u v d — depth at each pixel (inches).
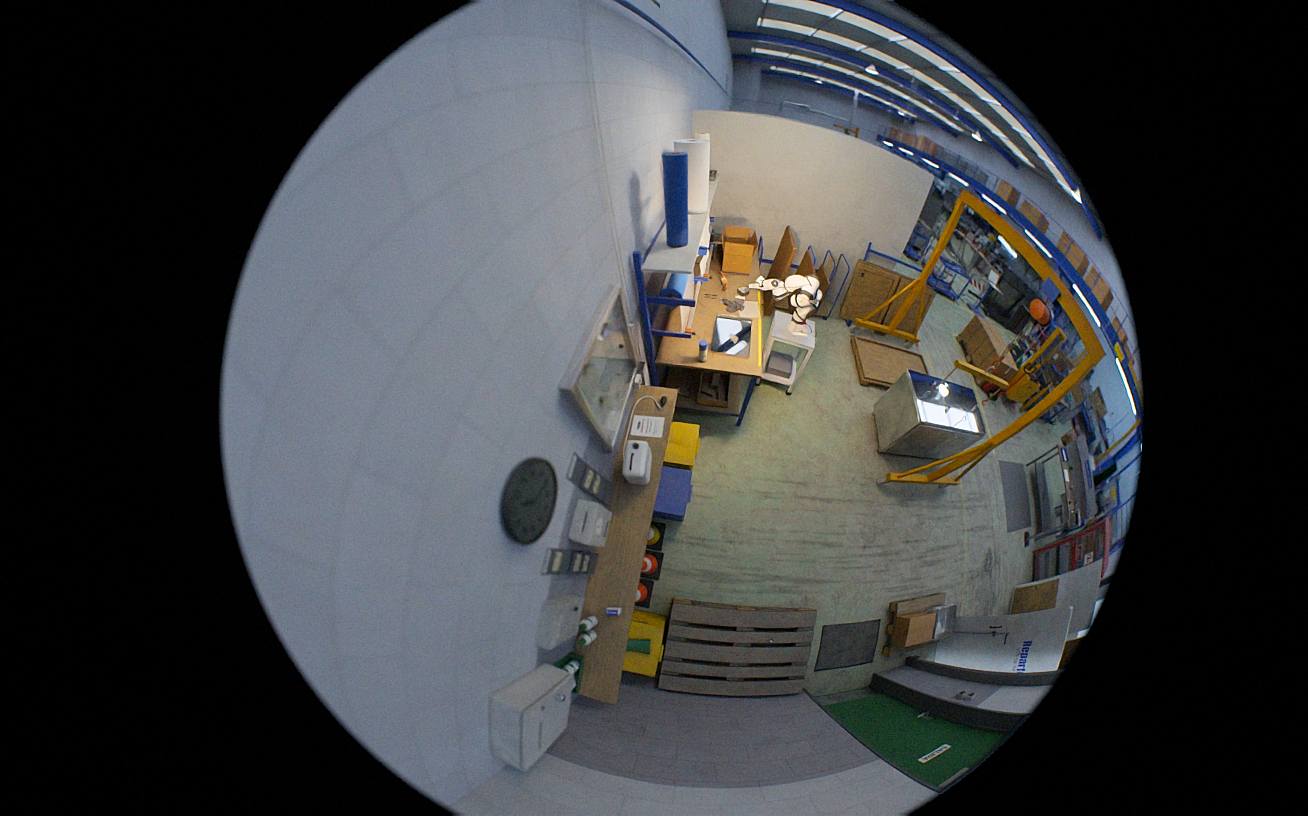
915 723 21.59
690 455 89.08
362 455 10.01
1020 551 65.99
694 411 118.46
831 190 95.59
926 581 75.60
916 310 125.58
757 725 39.85
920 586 75.14
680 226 56.33
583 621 45.81
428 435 16.41
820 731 31.88
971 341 128.83
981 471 96.03
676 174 44.70
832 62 150.80
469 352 20.05
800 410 117.73
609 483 60.24
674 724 40.38
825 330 142.10
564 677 30.12
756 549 90.95
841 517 94.39
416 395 14.86
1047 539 59.68
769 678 62.46
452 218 13.51
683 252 60.19
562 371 37.88
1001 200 132.89
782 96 418.21
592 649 46.66
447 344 17.29
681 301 65.22
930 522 88.30
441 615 15.10
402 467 13.70
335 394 7.64
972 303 177.06
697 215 72.09
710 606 76.48
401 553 12.49
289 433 3.95
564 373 38.30
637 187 48.92
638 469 59.21
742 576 86.45
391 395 12.46
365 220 6.20
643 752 27.18
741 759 25.52
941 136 223.82
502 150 14.56
